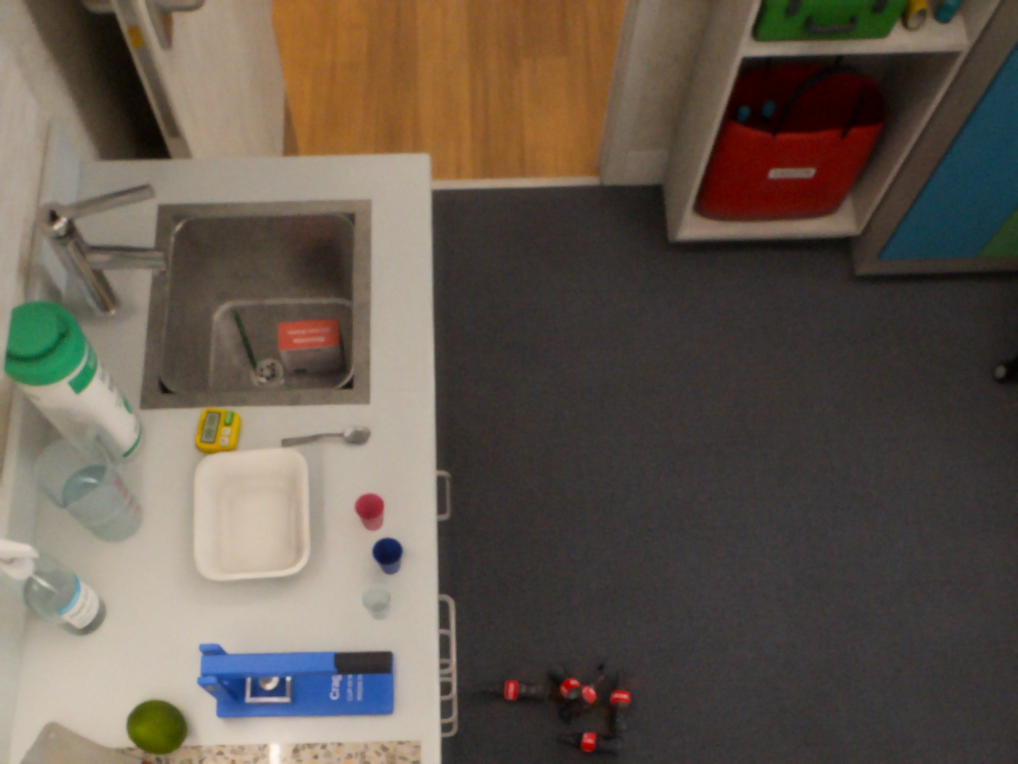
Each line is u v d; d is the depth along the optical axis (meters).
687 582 1.906
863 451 1.989
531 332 2.085
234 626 0.924
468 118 2.266
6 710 0.883
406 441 0.983
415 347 1.017
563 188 2.201
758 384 2.040
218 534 0.941
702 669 1.851
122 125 1.280
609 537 1.937
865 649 1.860
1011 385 2.033
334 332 1.128
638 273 2.129
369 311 1.029
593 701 1.829
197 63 1.221
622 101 1.970
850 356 2.059
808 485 1.967
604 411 2.024
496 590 1.905
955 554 1.918
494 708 1.832
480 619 1.887
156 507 0.964
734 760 1.797
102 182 1.087
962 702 1.826
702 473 1.978
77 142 1.122
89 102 1.163
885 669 1.847
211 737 0.892
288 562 0.938
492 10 2.368
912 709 1.823
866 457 1.985
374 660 0.808
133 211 1.074
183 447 0.984
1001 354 2.056
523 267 2.137
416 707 0.898
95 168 1.093
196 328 1.134
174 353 1.052
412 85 2.298
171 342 1.044
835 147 1.867
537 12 2.364
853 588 1.898
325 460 0.977
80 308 1.036
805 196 1.996
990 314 2.087
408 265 1.049
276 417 0.993
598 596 1.899
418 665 0.910
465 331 2.088
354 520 0.957
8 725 0.886
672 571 1.913
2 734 0.874
